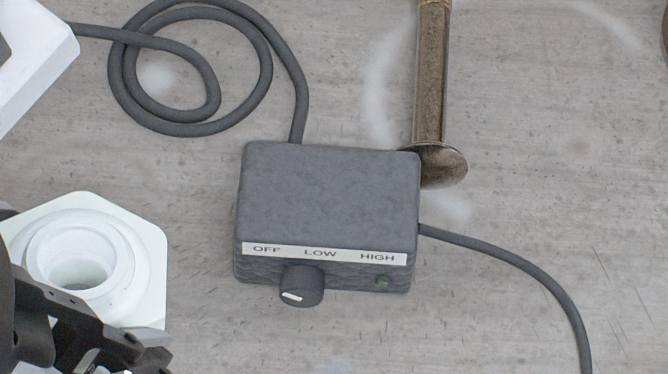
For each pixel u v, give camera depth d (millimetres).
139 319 641
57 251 658
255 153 943
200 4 1049
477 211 988
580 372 943
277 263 936
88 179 990
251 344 945
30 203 982
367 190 935
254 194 931
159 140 1004
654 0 1061
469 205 990
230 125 1005
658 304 964
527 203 992
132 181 990
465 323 955
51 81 494
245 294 959
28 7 487
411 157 945
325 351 945
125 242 650
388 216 928
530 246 979
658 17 1056
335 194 933
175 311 953
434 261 972
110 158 997
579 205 992
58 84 1019
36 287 569
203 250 971
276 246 920
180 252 970
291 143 984
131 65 1019
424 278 967
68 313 581
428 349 947
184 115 1004
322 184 935
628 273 973
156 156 999
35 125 1006
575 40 1046
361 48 1038
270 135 1008
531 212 989
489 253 966
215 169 996
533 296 964
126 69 1018
